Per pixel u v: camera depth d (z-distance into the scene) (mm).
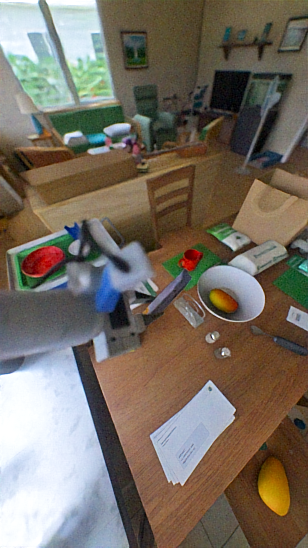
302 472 570
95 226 983
